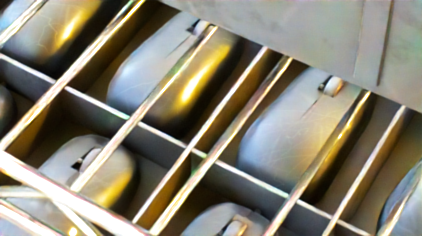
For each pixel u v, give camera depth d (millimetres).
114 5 790
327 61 322
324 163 676
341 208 648
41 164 708
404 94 315
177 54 725
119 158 686
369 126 733
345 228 642
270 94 750
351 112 326
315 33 317
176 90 706
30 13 351
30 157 711
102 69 757
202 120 734
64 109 725
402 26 296
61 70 749
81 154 682
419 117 739
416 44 298
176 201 304
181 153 683
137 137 699
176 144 679
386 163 713
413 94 313
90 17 764
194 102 715
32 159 710
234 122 322
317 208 689
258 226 655
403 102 318
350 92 720
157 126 705
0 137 712
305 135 680
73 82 725
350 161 713
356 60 314
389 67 310
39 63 737
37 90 727
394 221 301
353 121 704
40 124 706
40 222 332
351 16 304
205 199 692
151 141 693
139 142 702
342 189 699
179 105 705
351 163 712
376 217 685
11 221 334
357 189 663
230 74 761
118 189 669
